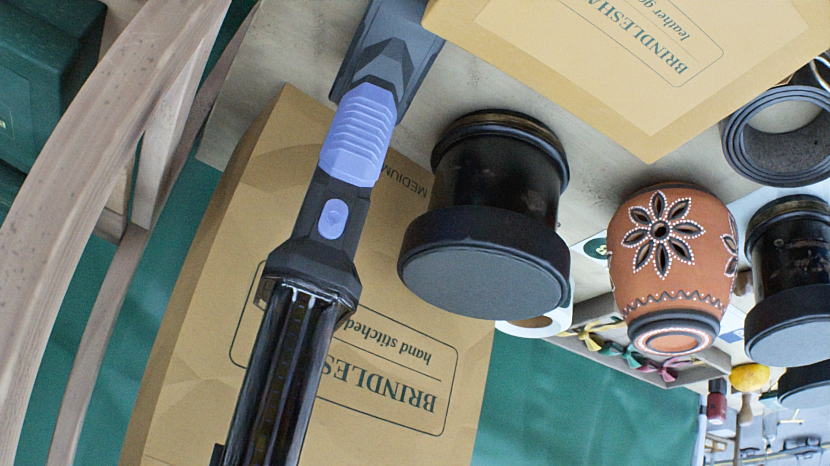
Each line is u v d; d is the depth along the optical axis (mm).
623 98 246
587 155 385
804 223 333
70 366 487
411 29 287
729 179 363
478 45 241
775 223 353
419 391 379
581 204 441
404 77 299
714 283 324
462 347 417
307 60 359
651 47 214
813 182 286
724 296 329
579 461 815
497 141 348
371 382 358
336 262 235
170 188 453
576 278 557
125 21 186
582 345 678
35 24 151
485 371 425
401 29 287
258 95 402
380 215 404
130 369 526
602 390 912
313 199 251
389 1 277
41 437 438
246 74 382
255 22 333
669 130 256
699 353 617
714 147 339
